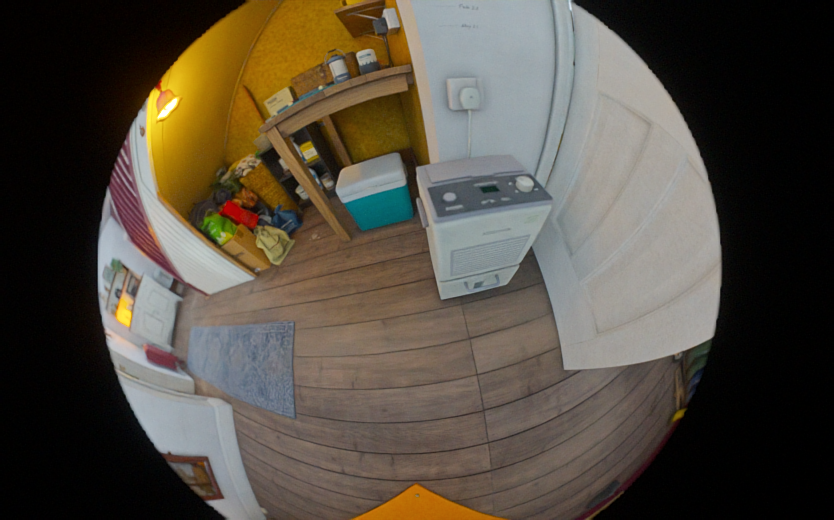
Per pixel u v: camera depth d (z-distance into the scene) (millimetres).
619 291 274
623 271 259
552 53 139
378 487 384
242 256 964
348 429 558
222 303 1105
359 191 834
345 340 774
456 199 355
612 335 280
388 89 421
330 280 961
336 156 1309
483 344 656
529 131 392
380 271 925
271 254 1044
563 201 502
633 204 190
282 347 799
